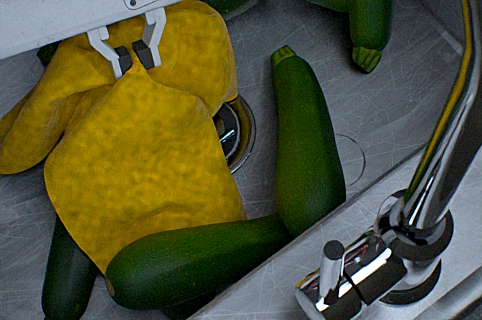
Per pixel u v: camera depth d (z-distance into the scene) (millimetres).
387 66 900
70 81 782
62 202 781
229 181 815
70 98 821
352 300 585
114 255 806
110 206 779
